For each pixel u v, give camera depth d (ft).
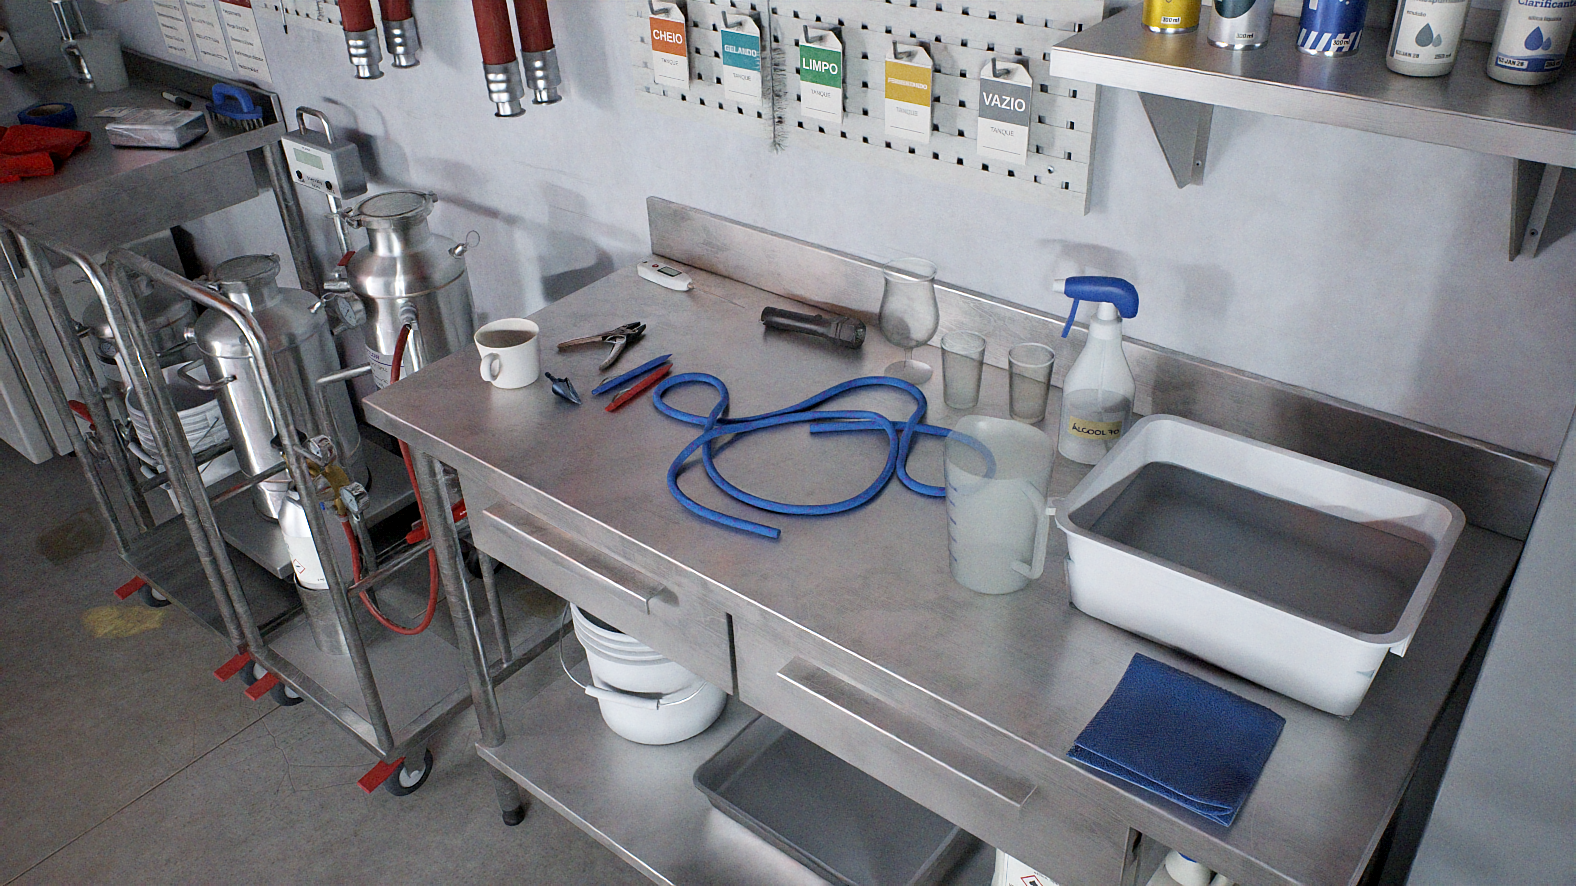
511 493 5.202
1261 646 3.841
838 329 5.871
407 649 7.873
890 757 4.373
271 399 5.846
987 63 4.961
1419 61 3.596
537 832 7.272
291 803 7.537
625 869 7.026
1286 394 4.831
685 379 5.708
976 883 6.077
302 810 7.488
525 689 8.269
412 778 7.465
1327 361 4.716
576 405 5.590
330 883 7.035
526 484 5.089
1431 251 4.290
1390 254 4.384
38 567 9.626
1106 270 5.158
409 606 9.038
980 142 5.012
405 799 7.524
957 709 3.945
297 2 7.995
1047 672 4.048
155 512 10.178
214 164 8.938
